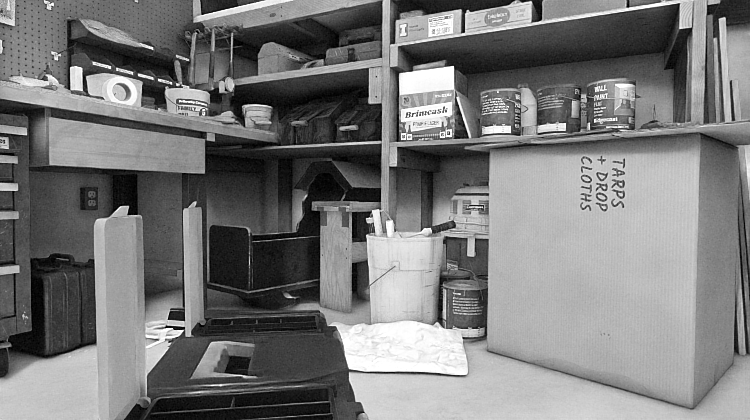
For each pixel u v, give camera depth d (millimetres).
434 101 2079
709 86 1587
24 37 1898
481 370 1416
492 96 1910
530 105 2213
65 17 2037
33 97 1446
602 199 1307
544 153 1427
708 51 1586
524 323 1485
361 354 1537
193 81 2578
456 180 2617
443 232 2255
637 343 1247
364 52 2198
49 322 1488
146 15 2386
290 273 2126
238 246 1999
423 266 1702
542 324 1441
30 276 1384
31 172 1953
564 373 1396
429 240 1703
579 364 1360
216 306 2207
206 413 475
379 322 1754
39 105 1473
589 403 1194
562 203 1389
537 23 1819
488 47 2101
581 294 1353
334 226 2138
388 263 1704
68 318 1538
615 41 2009
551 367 1422
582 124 1968
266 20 2413
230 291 2009
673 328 1186
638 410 1156
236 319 817
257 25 2441
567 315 1383
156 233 2491
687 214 1161
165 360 605
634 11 1684
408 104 2137
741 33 2028
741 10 1992
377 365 1402
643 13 1702
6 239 1331
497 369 1425
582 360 1353
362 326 1767
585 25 1824
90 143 1619
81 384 1294
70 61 2044
